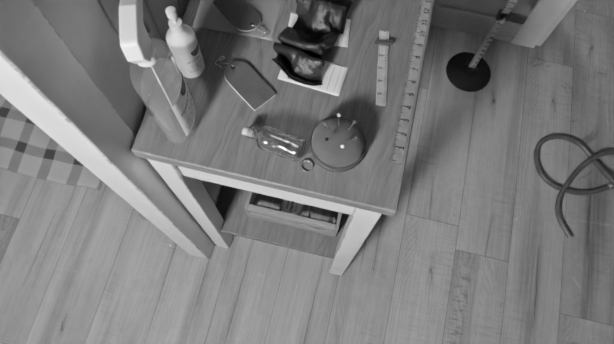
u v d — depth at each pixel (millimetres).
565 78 1844
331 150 747
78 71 596
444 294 1563
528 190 1689
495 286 1575
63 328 1501
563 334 1528
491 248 1617
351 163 762
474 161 1721
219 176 882
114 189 910
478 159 1724
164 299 1538
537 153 1717
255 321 1522
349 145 748
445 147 1736
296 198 897
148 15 763
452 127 1763
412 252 1607
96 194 1648
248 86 826
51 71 543
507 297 1564
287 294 1552
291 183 773
